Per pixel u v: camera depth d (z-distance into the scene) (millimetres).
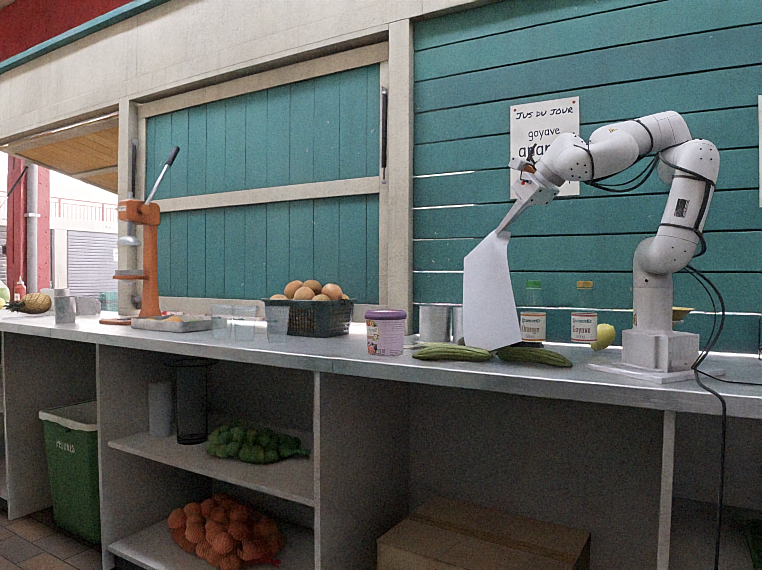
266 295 2213
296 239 2127
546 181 1174
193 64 2329
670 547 1179
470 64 1721
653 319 1104
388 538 1439
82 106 2770
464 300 1400
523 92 1636
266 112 2200
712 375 1074
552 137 1592
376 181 1922
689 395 942
